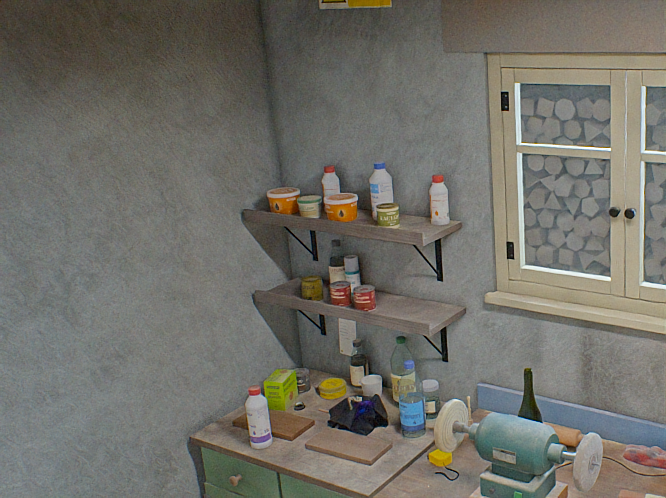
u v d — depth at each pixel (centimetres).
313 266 305.8
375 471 249.7
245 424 276.3
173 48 255.5
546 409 267.3
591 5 224.6
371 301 273.6
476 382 281.8
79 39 228.5
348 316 272.7
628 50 222.9
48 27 220.6
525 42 237.5
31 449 229.5
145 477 264.1
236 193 284.1
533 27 235.0
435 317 267.0
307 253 305.5
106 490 252.0
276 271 305.1
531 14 234.2
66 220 231.0
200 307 275.9
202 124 268.3
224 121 276.1
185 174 264.6
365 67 269.1
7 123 213.9
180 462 275.8
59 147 226.9
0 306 217.6
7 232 217.0
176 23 255.4
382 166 267.3
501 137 253.0
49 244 227.5
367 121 274.7
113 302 246.9
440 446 227.6
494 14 240.0
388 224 258.4
